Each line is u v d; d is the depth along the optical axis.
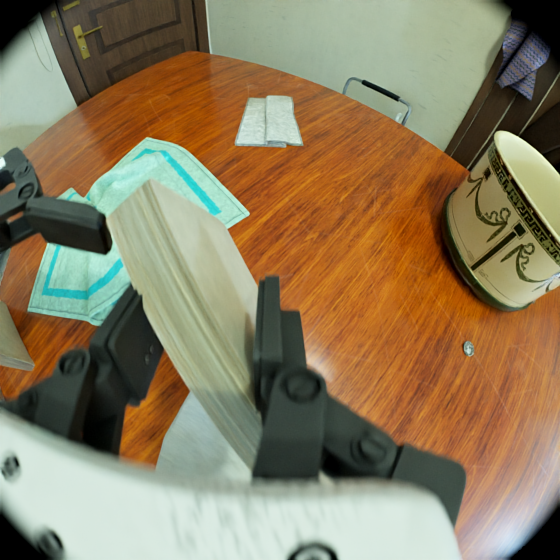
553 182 0.274
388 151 0.508
